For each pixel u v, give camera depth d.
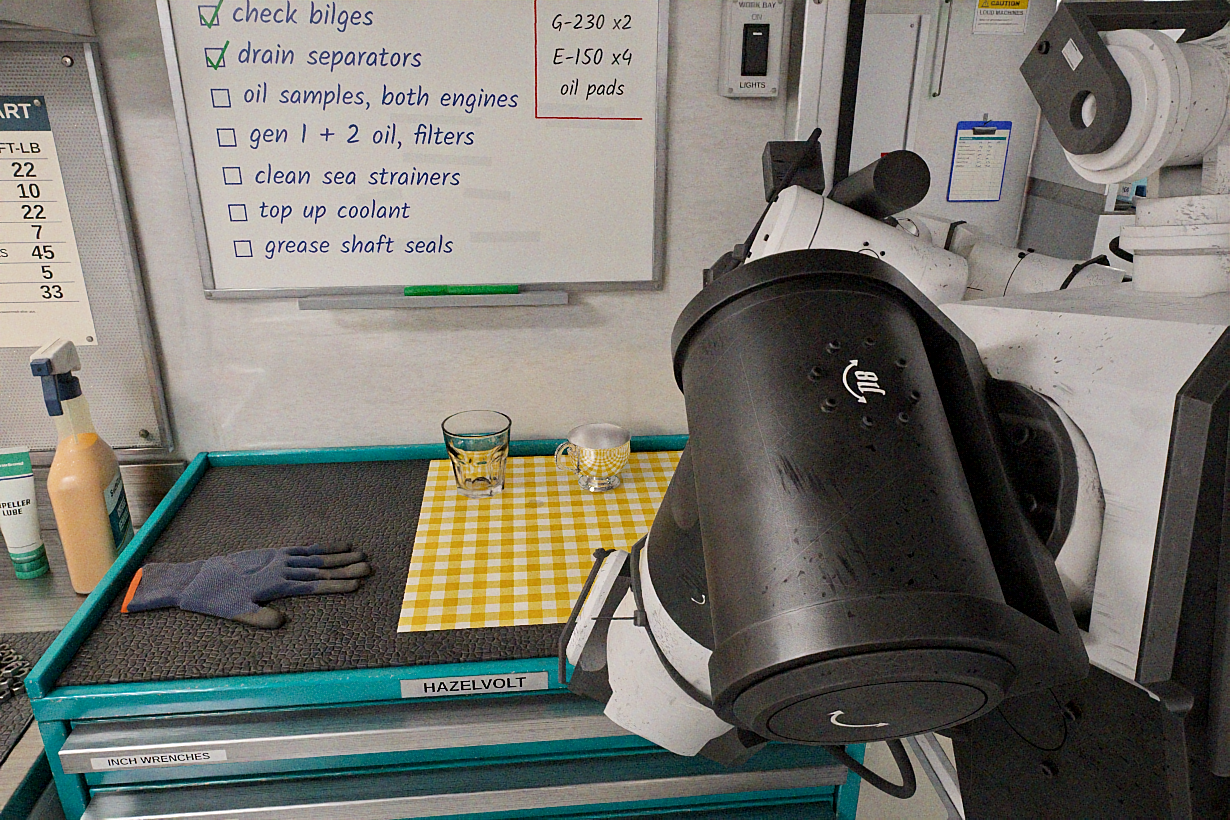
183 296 1.102
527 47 1.030
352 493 1.100
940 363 0.343
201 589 0.884
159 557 0.960
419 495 1.096
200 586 0.889
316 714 0.791
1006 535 0.300
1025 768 0.393
